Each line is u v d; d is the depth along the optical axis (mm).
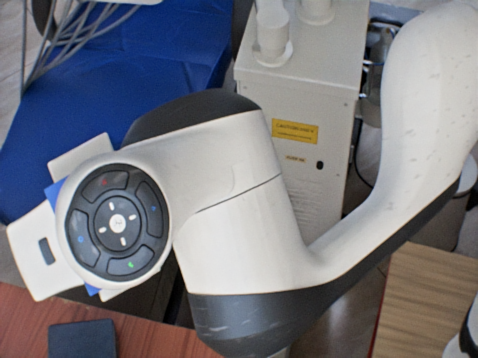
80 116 1764
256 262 517
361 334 2000
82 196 464
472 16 599
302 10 1523
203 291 530
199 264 526
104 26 2007
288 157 1593
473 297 1344
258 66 1443
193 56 1905
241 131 521
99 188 463
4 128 2470
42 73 1820
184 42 1951
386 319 1323
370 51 1998
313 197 1663
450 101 579
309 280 541
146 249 467
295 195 1672
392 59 619
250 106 536
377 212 578
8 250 2171
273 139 1566
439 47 583
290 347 1982
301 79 1423
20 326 1171
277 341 526
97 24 1734
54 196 579
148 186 467
